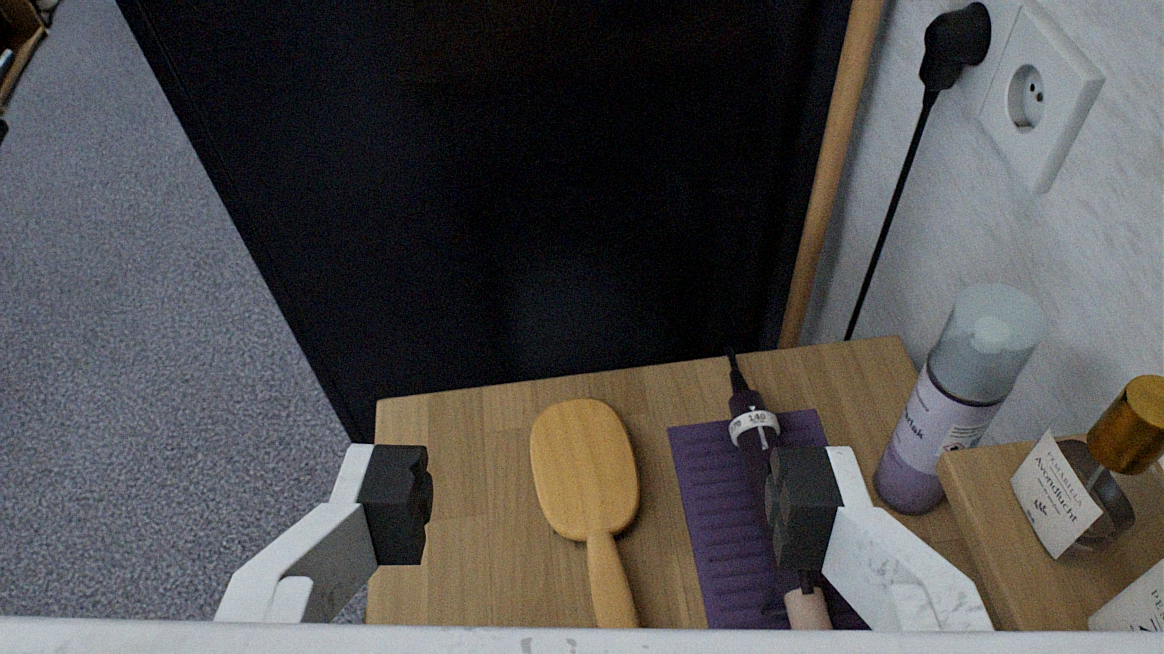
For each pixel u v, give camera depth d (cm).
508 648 11.1
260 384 163.8
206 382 165.0
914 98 64.1
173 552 141.9
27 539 145.3
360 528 14.6
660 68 71.7
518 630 11.4
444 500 61.7
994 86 50.8
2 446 158.5
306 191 78.2
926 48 53.0
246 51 66.2
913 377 65.7
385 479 15.0
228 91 68.8
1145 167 40.3
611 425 61.5
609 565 54.7
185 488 149.8
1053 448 36.8
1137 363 42.7
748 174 82.5
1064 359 49.0
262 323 174.0
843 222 82.9
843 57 65.9
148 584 138.4
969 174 57.3
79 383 167.1
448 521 60.6
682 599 55.7
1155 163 39.6
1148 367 41.9
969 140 56.7
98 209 201.5
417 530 15.4
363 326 94.5
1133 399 32.1
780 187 84.4
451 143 75.6
